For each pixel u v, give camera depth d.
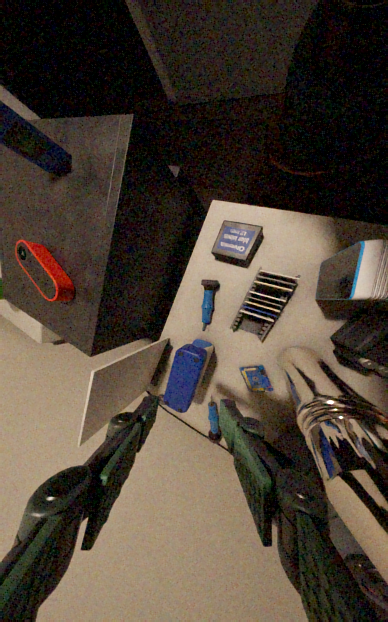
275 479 0.058
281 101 0.403
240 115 0.807
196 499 0.248
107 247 0.161
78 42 1.085
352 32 0.229
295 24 0.538
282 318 0.233
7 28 1.040
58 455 0.246
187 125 0.916
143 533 0.201
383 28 0.219
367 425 0.090
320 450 0.092
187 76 0.763
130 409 0.359
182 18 0.596
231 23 0.574
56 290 0.181
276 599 0.186
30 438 0.255
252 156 0.822
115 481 0.055
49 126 0.159
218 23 0.583
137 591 0.165
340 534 0.159
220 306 0.268
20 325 0.457
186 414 0.354
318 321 0.215
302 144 0.375
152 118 0.989
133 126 0.125
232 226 0.213
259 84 0.715
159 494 0.240
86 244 0.173
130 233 0.172
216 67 0.702
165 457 0.290
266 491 0.053
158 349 0.303
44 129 0.163
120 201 0.146
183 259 0.297
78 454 0.255
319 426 0.102
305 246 0.204
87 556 0.175
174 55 0.703
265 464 0.063
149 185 0.162
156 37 0.665
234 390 0.291
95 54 1.053
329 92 0.290
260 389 0.263
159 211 0.191
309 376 0.154
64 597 0.151
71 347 0.496
